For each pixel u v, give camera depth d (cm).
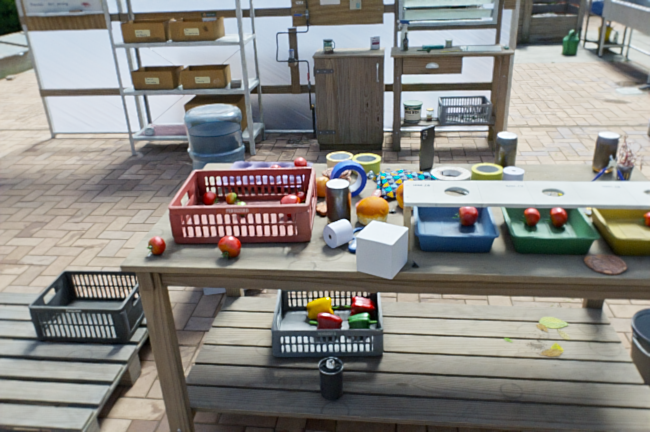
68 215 387.3
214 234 166.6
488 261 148.0
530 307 227.2
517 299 274.6
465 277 143.4
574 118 541.6
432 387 188.8
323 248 158.1
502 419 174.9
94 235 357.1
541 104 591.0
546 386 187.0
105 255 332.5
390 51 455.2
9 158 503.4
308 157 472.6
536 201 144.7
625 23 709.4
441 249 152.6
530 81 687.4
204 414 214.8
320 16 470.8
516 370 194.5
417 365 198.9
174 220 159.8
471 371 195.0
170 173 452.2
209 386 195.2
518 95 628.9
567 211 166.6
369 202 167.5
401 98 456.0
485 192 151.2
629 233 158.1
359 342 201.2
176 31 450.7
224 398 188.2
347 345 208.9
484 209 167.0
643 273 139.7
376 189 194.6
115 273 254.0
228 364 204.3
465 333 214.0
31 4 493.8
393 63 445.0
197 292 292.2
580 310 224.0
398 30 473.7
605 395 182.2
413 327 218.6
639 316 222.7
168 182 434.3
